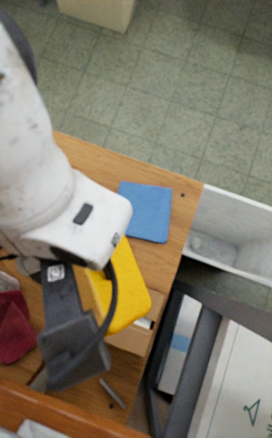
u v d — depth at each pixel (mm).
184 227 777
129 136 1775
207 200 1178
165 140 1772
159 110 1804
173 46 1878
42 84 1829
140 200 776
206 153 1759
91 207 228
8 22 237
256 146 1768
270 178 1735
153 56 1865
